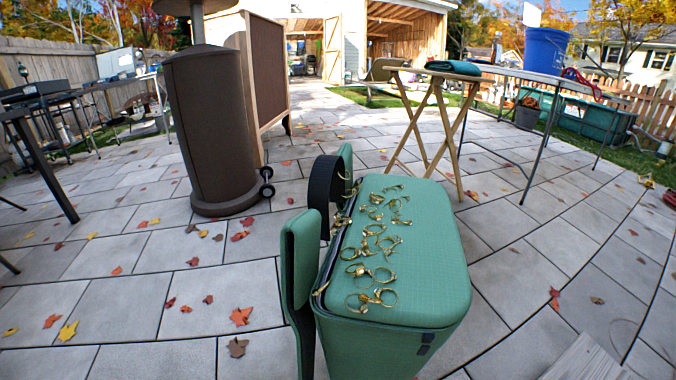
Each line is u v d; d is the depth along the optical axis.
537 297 0.619
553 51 0.773
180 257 0.810
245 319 0.609
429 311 0.178
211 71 0.808
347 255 0.243
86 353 0.391
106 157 1.884
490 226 0.995
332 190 0.346
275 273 0.789
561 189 1.280
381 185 0.370
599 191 1.236
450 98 4.775
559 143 2.286
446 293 0.192
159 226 0.969
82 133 1.926
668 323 0.388
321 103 3.702
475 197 1.221
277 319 0.624
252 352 0.520
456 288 0.196
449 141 0.969
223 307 0.640
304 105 3.590
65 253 0.702
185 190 1.287
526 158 1.774
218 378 0.438
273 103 1.731
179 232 0.945
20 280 0.518
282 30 1.718
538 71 0.861
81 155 2.014
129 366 0.401
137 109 1.999
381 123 2.583
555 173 1.510
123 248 0.802
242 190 1.125
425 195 0.342
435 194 0.346
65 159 1.918
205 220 1.040
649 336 0.379
